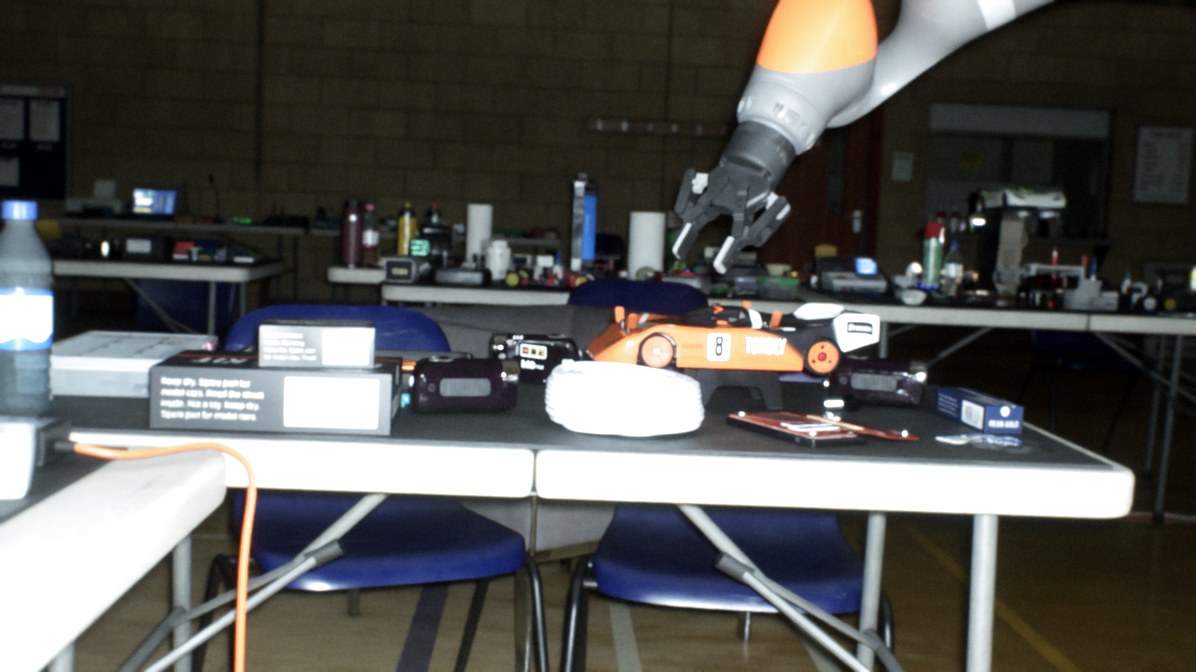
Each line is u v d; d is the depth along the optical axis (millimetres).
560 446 1295
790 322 1641
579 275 3832
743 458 1294
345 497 2252
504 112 10273
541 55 10244
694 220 1497
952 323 3754
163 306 5094
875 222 10444
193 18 10114
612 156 10337
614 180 10355
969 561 3846
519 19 10211
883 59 1579
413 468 1271
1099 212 11793
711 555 2051
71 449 1097
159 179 10216
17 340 1295
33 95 10101
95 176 10195
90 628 2916
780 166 1487
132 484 1060
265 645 2858
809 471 1287
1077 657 3026
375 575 1880
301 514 2188
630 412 1348
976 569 1387
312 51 10172
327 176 10264
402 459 1270
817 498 1290
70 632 810
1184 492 5026
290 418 1298
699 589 1858
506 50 10229
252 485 1225
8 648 711
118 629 2918
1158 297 4145
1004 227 4587
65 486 1035
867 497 1292
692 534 2192
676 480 1283
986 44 10371
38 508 967
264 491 2195
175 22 10111
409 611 3140
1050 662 2979
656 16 10251
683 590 1856
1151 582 3706
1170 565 3907
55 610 779
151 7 10094
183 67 10145
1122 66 10429
